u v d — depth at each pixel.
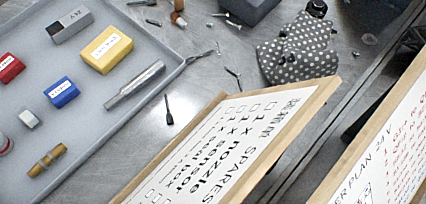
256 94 0.614
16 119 0.723
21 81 0.760
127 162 0.696
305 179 0.695
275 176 0.695
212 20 0.850
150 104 0.751
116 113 0.736
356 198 0.458
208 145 0.569
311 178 0.696
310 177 0.697
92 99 0.748
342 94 0.777
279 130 0.436
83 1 0.857
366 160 0.439
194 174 0.510
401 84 0.453
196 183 0.479
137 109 0.727
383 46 0.835
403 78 0.458
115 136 0.718
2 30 0.794
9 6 0.846
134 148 0.709
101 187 0.674
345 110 0.717
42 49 0.796
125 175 0.686
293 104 0.470
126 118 0.713
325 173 0.701
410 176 0.605
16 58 0.750
